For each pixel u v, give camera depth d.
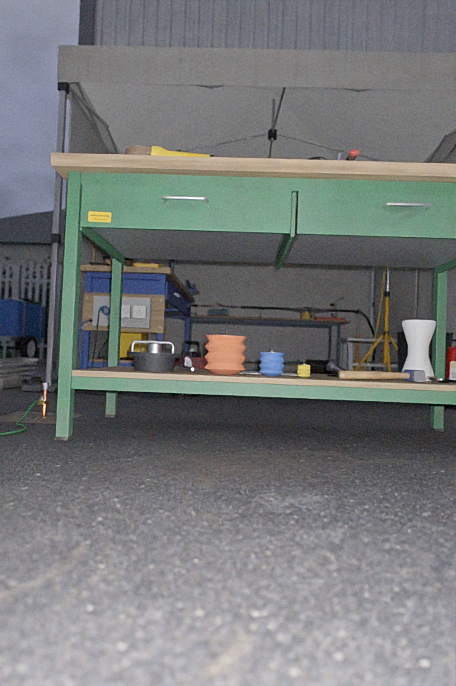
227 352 1.510
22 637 0.446
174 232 1.488
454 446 1.567
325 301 5.950
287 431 1.748
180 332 5.989
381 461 1.289
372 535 0.741
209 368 1.515
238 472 1.107
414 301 4.522
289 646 0.448
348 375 1.517
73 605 0.505
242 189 1.404
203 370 1.828
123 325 3.168
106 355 4.198
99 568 0.593
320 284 5.958
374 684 0.400
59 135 3.043
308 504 0.885
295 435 1.665
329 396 1.395
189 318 4.917
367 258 1.759
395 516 0.836
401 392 1.390
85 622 0.474
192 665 0.415
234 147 5.185
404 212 1.389
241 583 0.568
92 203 1.414
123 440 1.448
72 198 1.426
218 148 5.230
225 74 3.009
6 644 0.435
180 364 3.154
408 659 0.435
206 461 1.208
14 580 0.554
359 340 4.440
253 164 1.374
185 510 0.825
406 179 1.393
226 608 0.511
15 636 0.447
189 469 1.117
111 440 1.440
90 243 3.643
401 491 0.999
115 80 3.025
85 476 1.020
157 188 1.410
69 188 1.427
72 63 3.039
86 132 3.456
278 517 0.807
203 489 0.957
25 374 4.238
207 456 1.267
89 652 0.428
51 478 0.994
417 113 3.920
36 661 0.413
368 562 0.641
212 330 5.977
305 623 0.488
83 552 0.638
